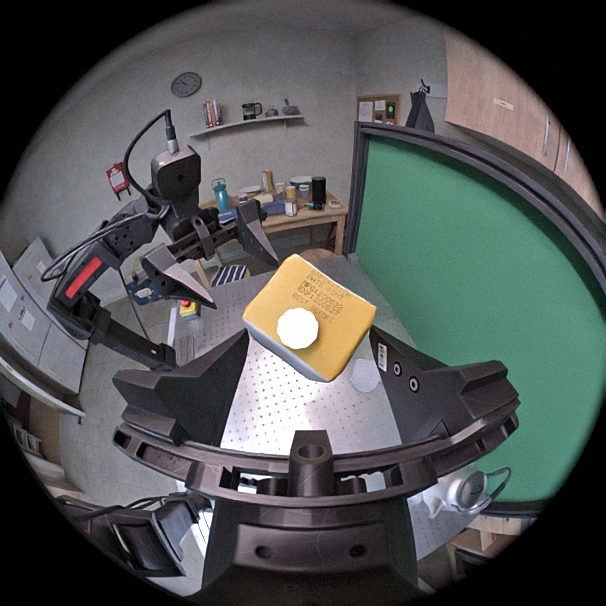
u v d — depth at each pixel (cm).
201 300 15.6
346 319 11.0
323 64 75.1
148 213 16.7
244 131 116.2
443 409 5.2
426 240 44.0
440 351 48.0
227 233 20.6
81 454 62.5
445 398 5.2
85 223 105.1
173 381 5.7
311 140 136.9
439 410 5.5
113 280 168.1
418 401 6.9
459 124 34.9
